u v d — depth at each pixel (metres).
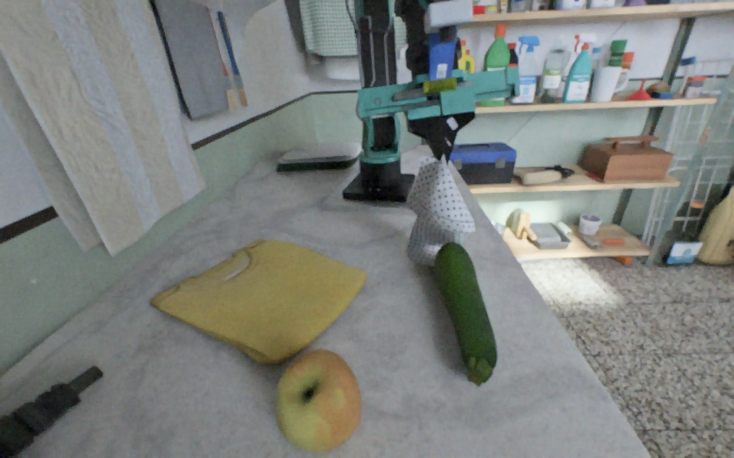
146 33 0.459
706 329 1.428
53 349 0.354
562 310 1.570
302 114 1.581
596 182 1.662
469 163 1.636
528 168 1.911
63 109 0.340
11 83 0.323
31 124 0.341
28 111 0.338
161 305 0.387
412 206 0.417
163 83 0.487
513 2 1.500
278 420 0.227
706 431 1.050
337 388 0.226
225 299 0.395
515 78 0.354
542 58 1.676
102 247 0.451
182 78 0.555
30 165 0.362
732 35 1.617
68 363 0.336
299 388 0.236
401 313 0.382
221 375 0.315
